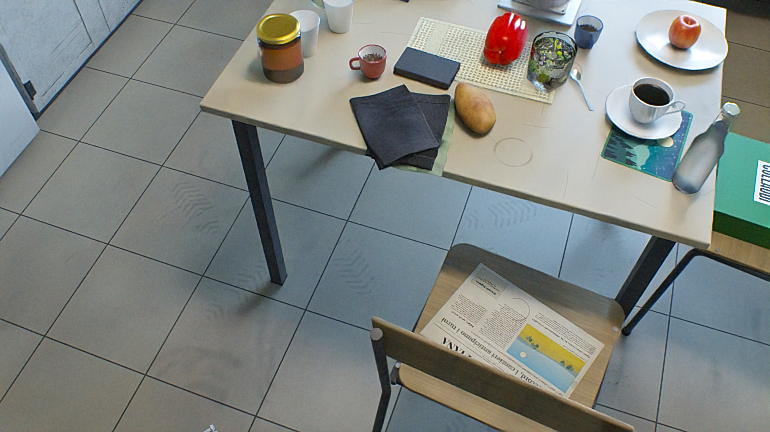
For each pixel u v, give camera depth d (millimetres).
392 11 1521
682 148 1285
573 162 1264
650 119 1284
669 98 1280
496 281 1458
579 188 1228
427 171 1247
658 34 1475
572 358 1354
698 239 1164
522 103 1353
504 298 1434
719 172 1550
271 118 1326
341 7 1407
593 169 1254
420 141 1262
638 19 1513
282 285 1962
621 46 1457
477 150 1280
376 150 1257
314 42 1402
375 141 1270
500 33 1352
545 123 1321
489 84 1380
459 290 1445
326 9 1432
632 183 1235
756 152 1587
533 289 1448
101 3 2428
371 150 1266
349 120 1323
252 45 1452
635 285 1390
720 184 1529
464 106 1285
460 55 1431
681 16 1419
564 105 1351
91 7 2383
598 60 1430
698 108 1349
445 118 1311
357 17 1508
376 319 1034
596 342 1374
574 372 1337
